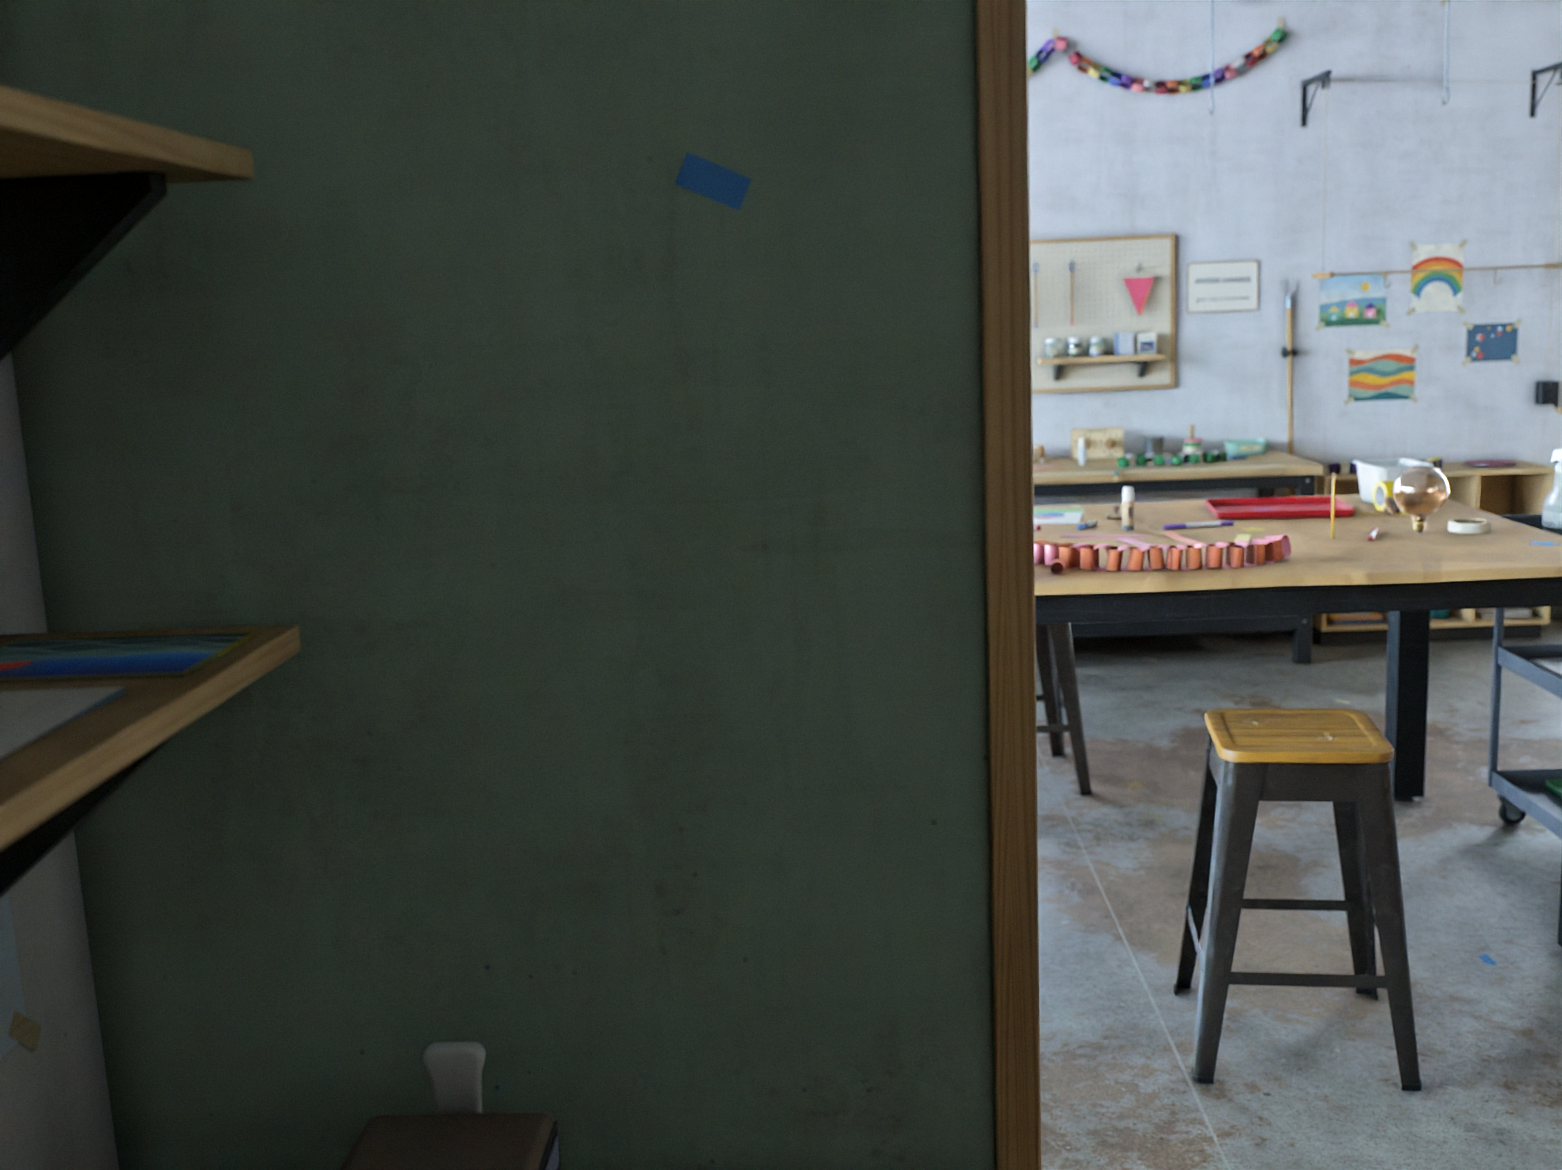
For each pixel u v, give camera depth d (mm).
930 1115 1235
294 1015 1238
